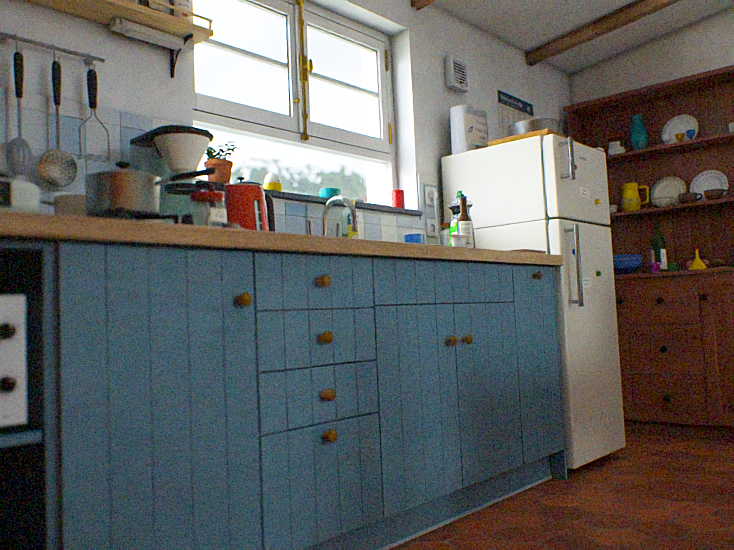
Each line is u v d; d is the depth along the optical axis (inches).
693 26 157.94
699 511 90.81
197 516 59.79
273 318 67.91
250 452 64.54
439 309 88.61
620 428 125.05
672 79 160.75
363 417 76.40
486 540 83.07
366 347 77.68
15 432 51.72
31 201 54.52
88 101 79.70
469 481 90.55
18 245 51.21
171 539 57.76
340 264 75.60
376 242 77.85
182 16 85.47
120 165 64.45
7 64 73.25
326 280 72.00
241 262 65.52
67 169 74.35
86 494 52.72
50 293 52.68
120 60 83.15
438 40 134.34
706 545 78.03
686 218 156.96
